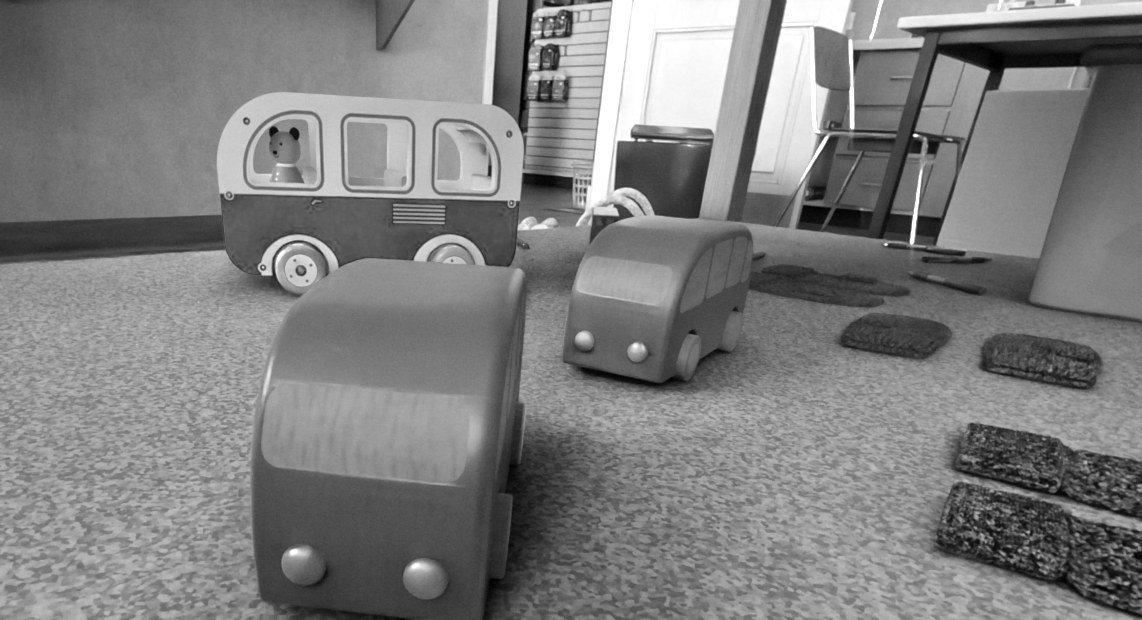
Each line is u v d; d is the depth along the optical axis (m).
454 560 0.209
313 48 2.403
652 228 0.472
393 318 0.220
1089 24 1.928
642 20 3.338
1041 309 0.796
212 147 2.300
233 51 2.238
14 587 0.243
